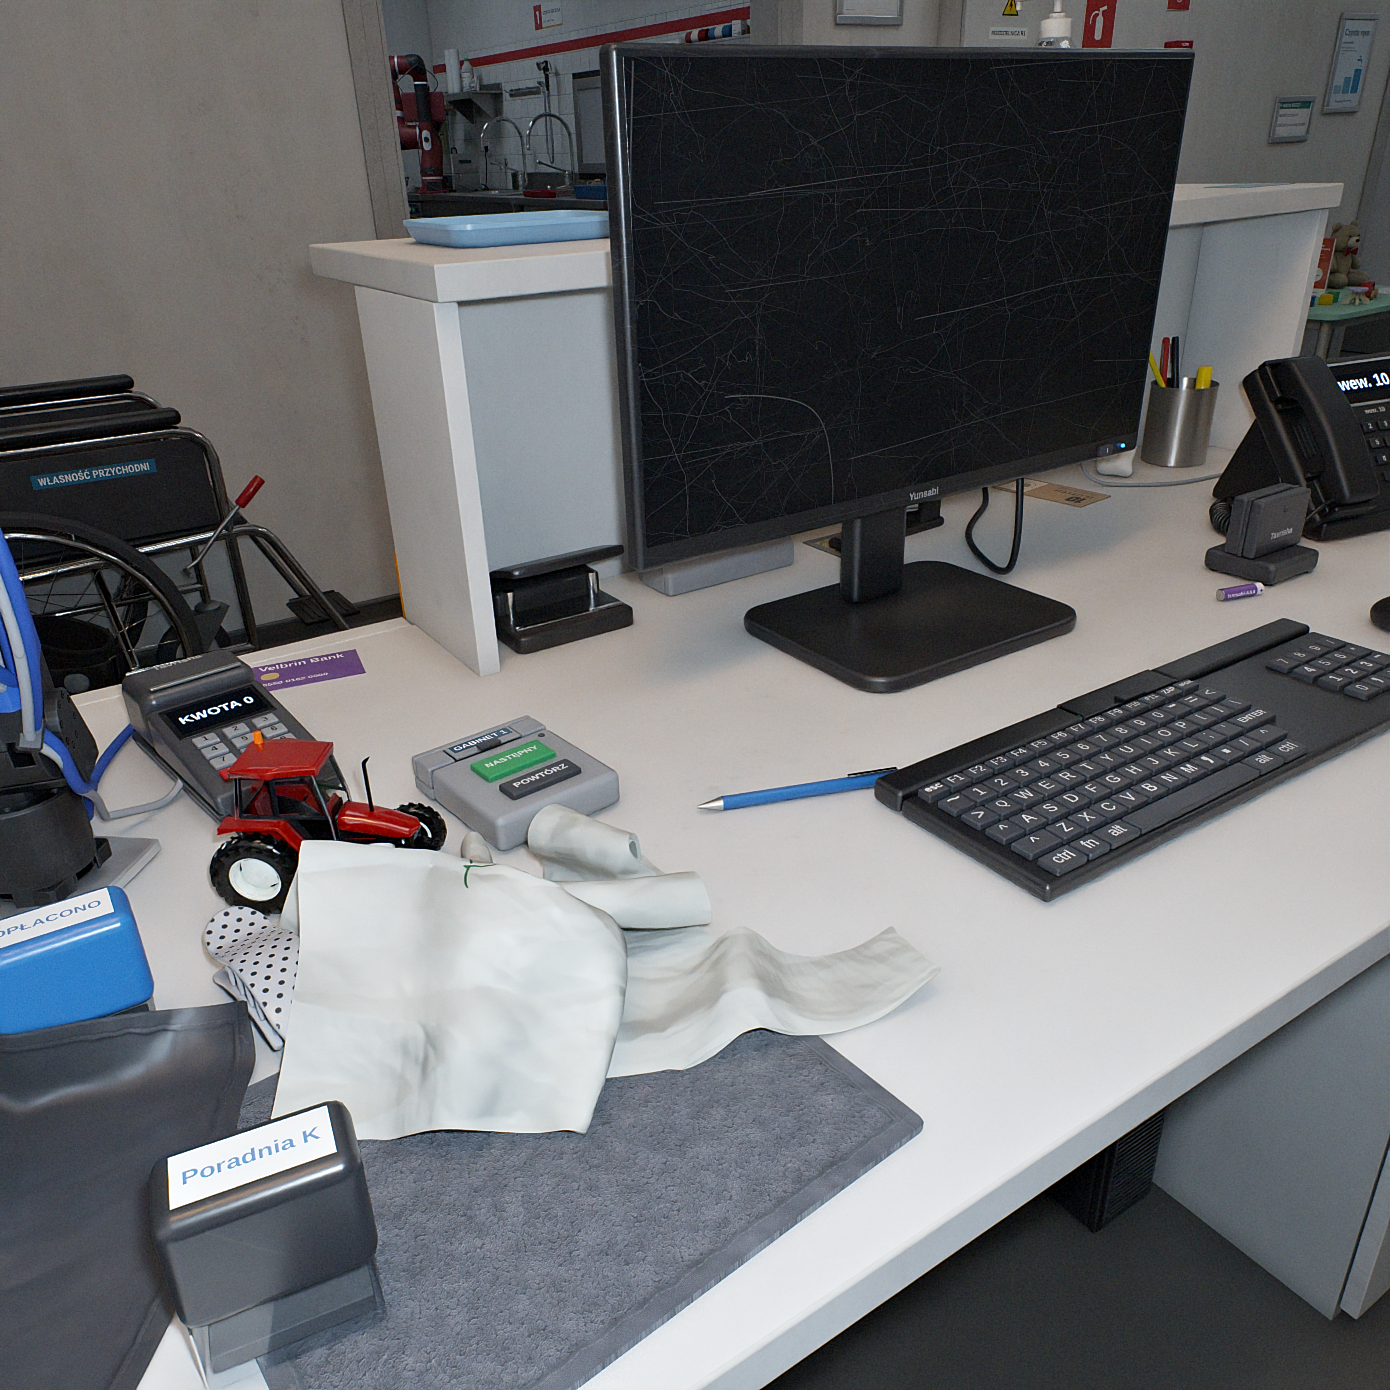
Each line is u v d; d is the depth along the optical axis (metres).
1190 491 1.313
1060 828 0.650
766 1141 0.472
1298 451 1.142
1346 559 1.090
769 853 0.670
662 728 0.820
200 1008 0.532
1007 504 1.292
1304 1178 1.166
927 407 0.886
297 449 2.769
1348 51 4.438
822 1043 0.522
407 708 0.863
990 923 0.604
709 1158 0.465
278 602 2.875
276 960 0.523
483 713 0.851
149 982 0.520
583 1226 0.438
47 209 2.334
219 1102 0.500
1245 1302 1.208
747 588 1.074
